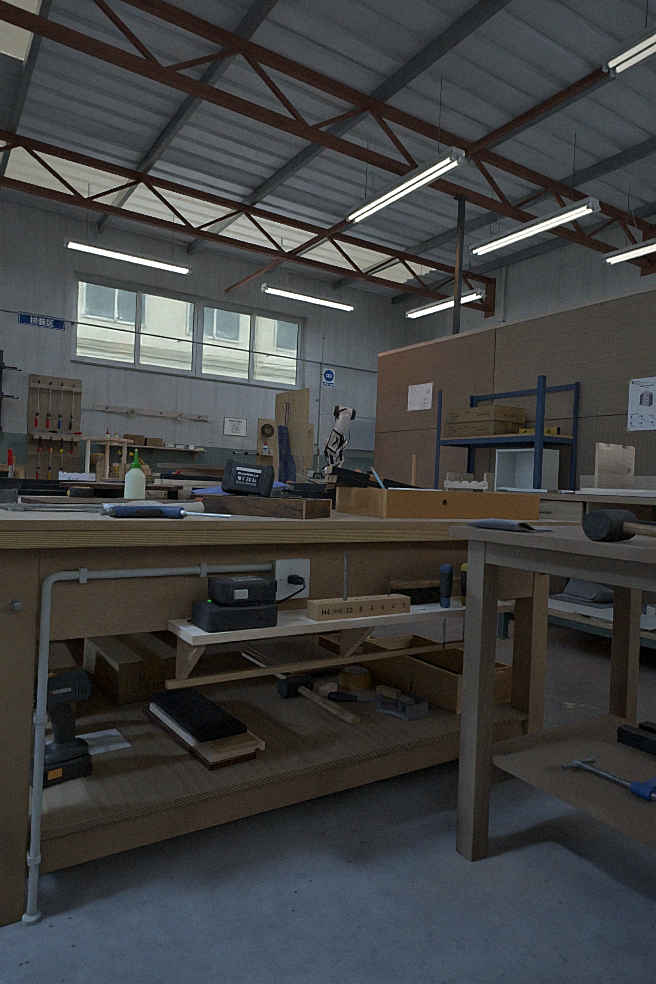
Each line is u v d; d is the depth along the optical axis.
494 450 4.522
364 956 1.084
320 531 1.385
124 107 4.841
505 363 4.462
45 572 1.144
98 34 4.060
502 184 5.790
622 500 2.816
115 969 1.035
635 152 5.067
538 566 1.245
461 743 1.401
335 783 1.518
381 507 1.646
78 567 1.169
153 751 1.502
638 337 3.637
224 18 3.868
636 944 1.145
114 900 1.200
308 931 1.138
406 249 7.453
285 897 1.227
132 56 3.534
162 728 1.630
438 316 8.902
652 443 3.546
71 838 1.195
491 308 8.053
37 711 1.131
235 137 5.234
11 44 4.200
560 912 1.220
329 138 4.238
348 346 8.978
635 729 1.490
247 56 3.920
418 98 4.577
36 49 4.082
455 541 1.690
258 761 1.471
